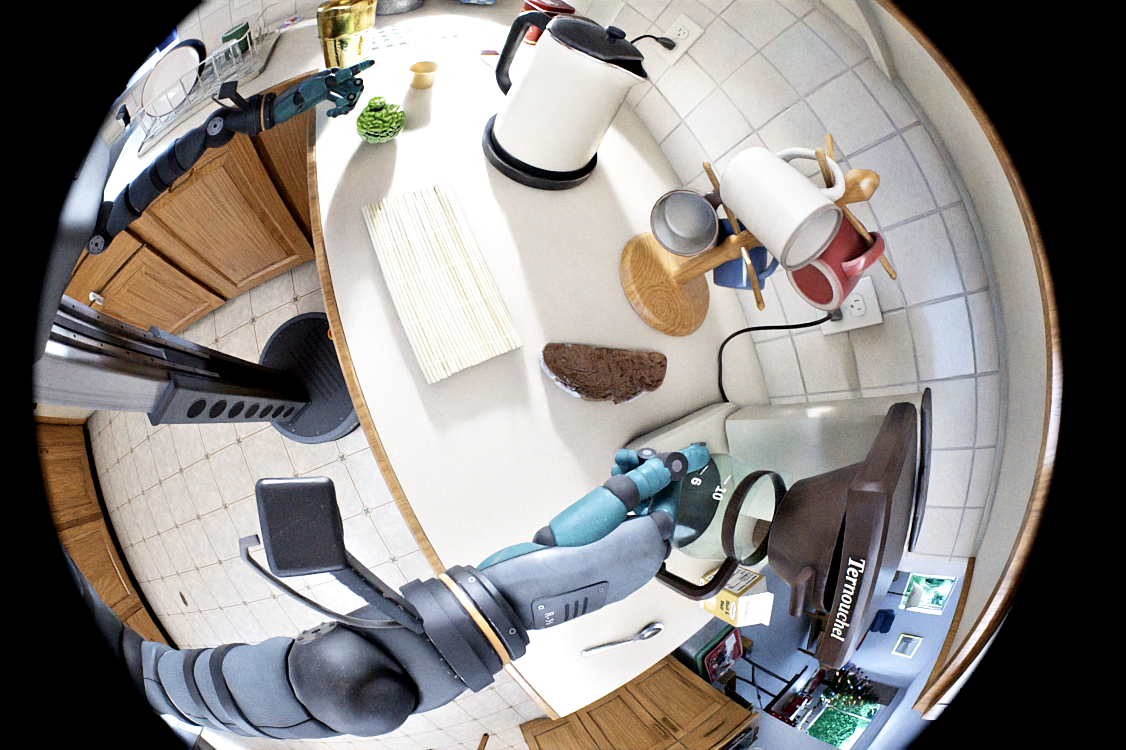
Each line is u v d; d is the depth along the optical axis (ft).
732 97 1.047
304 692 0.182
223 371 1.398
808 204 0.527
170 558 1.916
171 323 2.025
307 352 2.799
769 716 2.399
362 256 1.045
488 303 1.159
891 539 0.348
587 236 1.378
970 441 0.477
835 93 0.561
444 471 1.082
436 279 1.114
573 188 1.387
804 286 0.859
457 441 1.109
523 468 1.179
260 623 2.482
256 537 0.177
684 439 1.274
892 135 0.442
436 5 1.247
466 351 1.117
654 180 1.589
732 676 4.401
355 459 3.491
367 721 0.193
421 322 1.079
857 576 0.354
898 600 6.016
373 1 0.532
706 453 0.574
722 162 1.356
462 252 1.150
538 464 1.199
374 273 1.058
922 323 0.699
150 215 0.790
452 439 1.104
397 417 1.047
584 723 3.295
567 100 0.860
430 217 1.124
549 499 1.199
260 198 1.730
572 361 1.239
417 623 0.312
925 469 0.458
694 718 2.644
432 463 1.071
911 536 0.480
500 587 0.413
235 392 1.430
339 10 0.464
